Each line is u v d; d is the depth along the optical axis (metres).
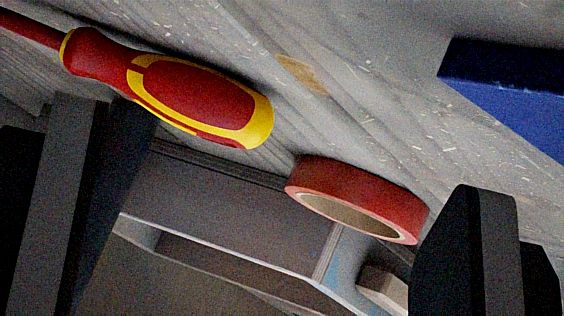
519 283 0.164
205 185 0.868
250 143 0.631
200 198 0.867
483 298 0.161
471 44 0.452
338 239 0.828
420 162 0.655
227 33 0.572
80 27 0.650
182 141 0.879
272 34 0.545
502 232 0.168
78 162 0.157
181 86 0.628
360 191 0.723
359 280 0.857
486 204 0.171
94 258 0.803
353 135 0.666
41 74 0.847
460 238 0.170
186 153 0.883
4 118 1.038
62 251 0.149
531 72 0.432
